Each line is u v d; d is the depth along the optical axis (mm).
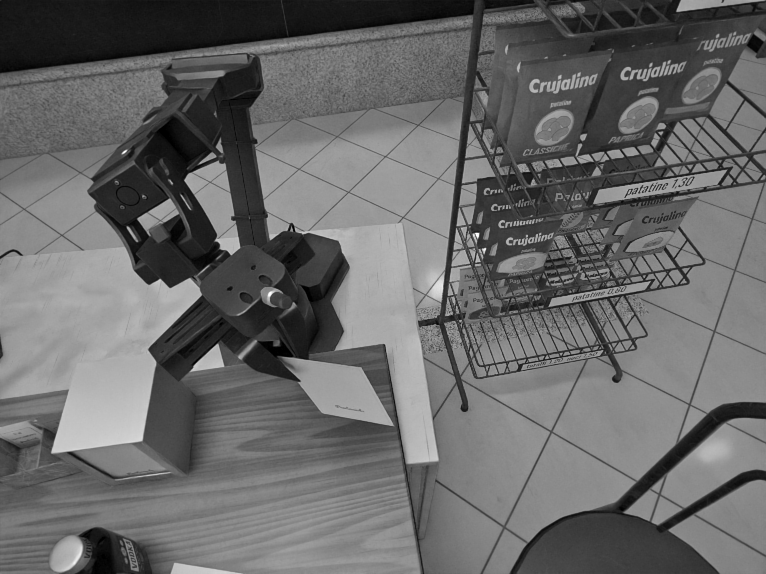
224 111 639
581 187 1038
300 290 784
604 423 1394
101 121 2395
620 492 1282
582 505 1266
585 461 1333
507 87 801
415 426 725
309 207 2173
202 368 797
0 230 2156
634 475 1306
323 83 2446
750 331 1557
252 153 658
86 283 914
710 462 1319
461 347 1560
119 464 574
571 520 834
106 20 2077
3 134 2358
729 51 810
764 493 1268
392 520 585
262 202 689
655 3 2924
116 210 341
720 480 1291
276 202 2200
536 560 798
